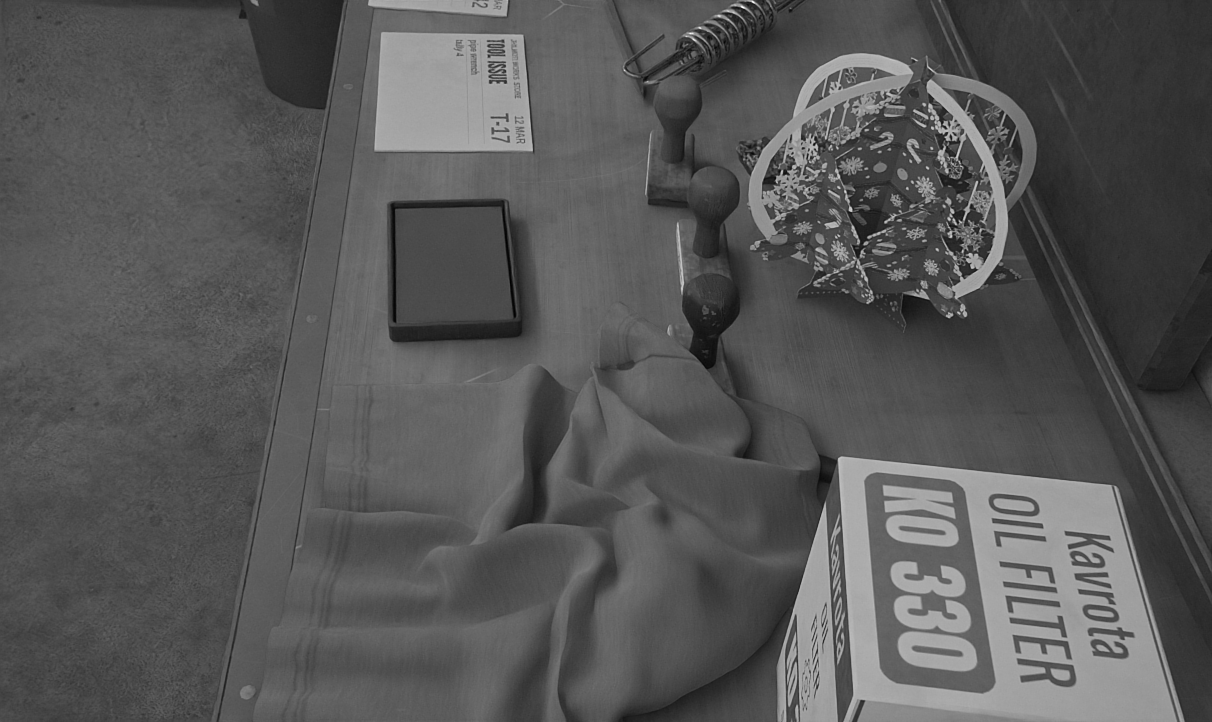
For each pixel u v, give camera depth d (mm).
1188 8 567
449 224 763
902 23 989
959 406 696
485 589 569
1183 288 566
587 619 546
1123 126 621
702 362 674
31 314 1973
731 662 546
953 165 652
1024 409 698
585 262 763
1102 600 425
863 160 681
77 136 2300
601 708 517
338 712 523
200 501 1738
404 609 573
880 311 745
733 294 641
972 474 461
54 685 1533
